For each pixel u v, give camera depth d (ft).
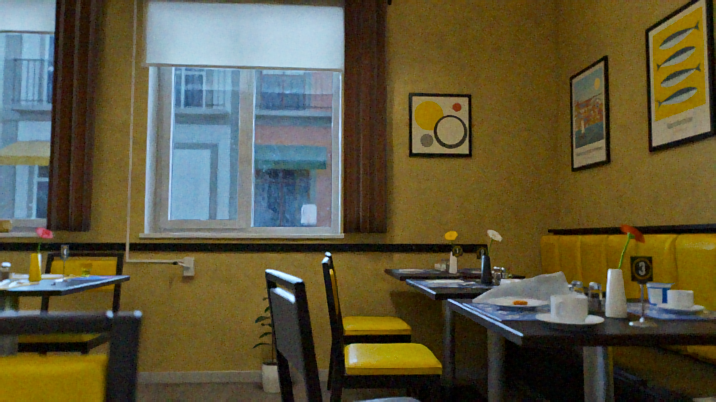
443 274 10.273
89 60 11.827
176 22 12.252
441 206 12.543
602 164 10.741
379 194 12.099
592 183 11.186
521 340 3.904
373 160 12.109
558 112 12.814
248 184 12.964
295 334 4.254
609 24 10.593
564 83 12.515
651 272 4.393
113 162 12.034
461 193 12.599
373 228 12.000
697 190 8.084
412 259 12.410
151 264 11.955
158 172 12.819
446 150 12.598
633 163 9.734
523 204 12.697
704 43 7.915
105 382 2.194
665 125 8.783
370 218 11.969
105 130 12.065
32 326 2.214
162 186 12.734
